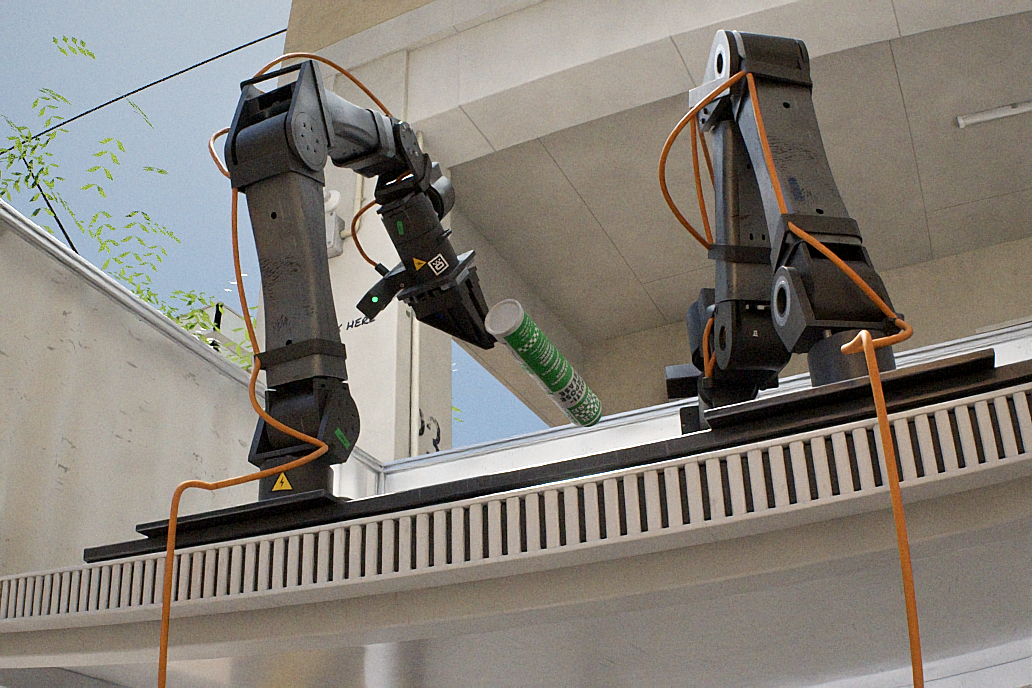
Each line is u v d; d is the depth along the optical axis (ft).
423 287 3.809
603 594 1.968
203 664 3.354
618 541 1.852
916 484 1.625
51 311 4.287
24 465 3.977
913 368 1.796
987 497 1.672
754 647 3.214
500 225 11.954
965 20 7.231
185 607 2.294
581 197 11.451
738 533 1.824
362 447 7.579
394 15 9.470
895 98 9.615
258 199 2.933
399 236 3.814
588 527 1.895
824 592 2.581
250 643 2.336
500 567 1.982
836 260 2.170
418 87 8.984
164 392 4.913
